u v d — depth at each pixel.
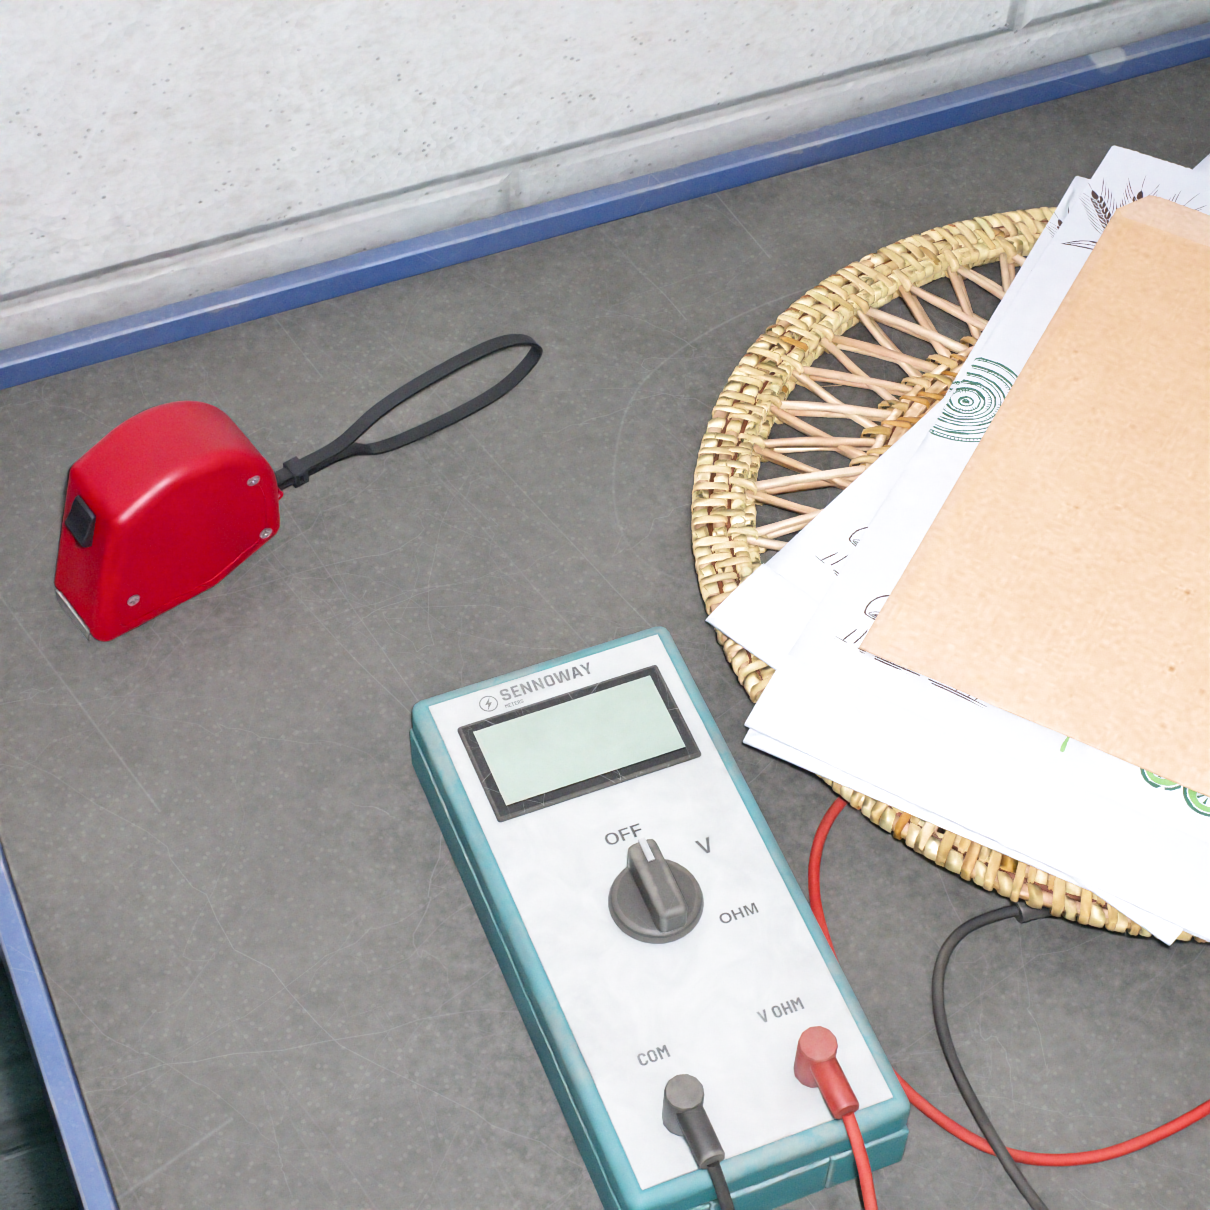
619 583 0.916
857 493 0.909
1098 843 0.823
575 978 0.787
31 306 0.952
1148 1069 0.815
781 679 0.858
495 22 0.933
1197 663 0.857
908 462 0.917
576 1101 0.775
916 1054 0.816
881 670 0.862
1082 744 0.844
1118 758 0.841
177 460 0.858
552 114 0.978
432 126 0.960
